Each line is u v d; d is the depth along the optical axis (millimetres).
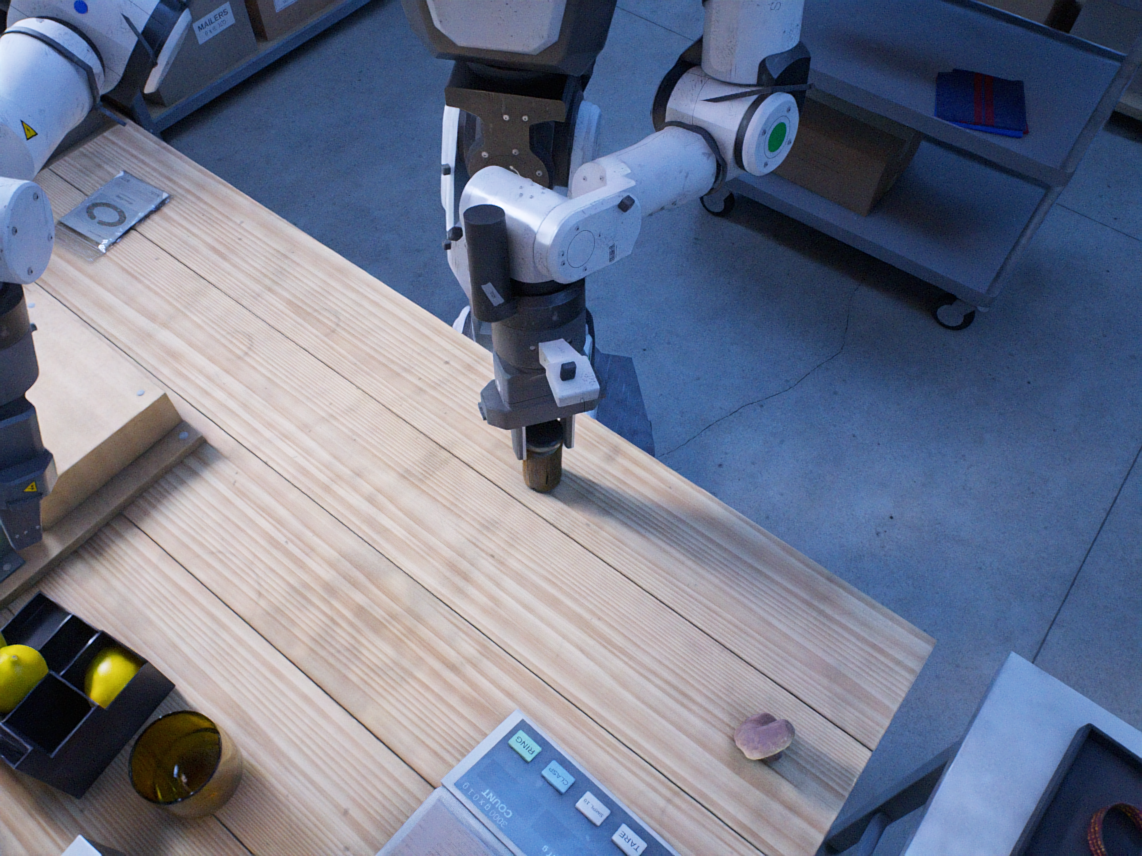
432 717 854
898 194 2205
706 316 2181
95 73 694
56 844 790
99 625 901
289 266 1172
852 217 2159
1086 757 874
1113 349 2137
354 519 969
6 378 613
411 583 929
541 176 1015
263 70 2696
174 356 1089
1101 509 1898
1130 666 1711
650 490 993
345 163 2472
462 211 778
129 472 982
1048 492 1919
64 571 933
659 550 952
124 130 1318
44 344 1006
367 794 815
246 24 2516
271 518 969
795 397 2050
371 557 945
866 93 1837
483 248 721
